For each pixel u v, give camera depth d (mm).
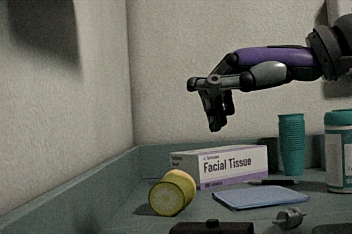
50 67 537
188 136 1286
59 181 545
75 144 636
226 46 1279
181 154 1071
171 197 762
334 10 1196
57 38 572
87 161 703
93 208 635
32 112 465
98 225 658
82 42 715
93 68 791
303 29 1271
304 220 668
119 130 1040
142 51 1287
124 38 1213
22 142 430
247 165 1111
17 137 417
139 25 1286
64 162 574
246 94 1279
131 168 1072
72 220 520
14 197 398
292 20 1271
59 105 568
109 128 914
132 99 1290
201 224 566
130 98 1268
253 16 1275
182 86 1284
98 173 688
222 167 1060
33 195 449
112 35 1016
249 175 1114
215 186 1045
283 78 462
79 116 670
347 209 709
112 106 966
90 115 746
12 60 414
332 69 461
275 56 463
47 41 528
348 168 829
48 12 535
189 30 1281
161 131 1288
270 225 657
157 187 770
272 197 834
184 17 1281
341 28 455
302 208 752
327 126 867
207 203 865
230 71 473
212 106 483
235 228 533
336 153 845
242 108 1280
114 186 828
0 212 363
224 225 552
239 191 915
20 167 419
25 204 411
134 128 1291
